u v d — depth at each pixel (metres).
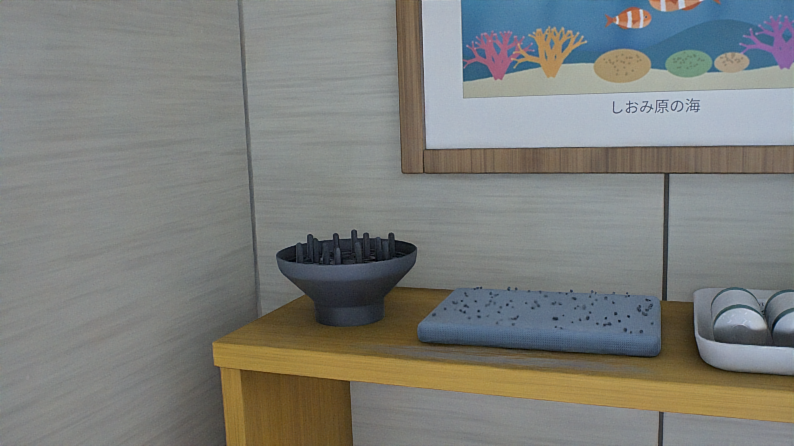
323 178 0.740
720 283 0.625
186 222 0.670
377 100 0.707
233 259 0.742
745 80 0.586
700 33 0.592
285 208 0.760
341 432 0.745
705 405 0.450
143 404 0.620
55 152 0.527
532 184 0.668
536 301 0.586
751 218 0.609
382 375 0.524
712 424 0.645
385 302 0.669
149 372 0.626
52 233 0.526
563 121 0.641
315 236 0.753
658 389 0.459
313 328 0.597
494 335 0.529
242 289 0.758
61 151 0.532
